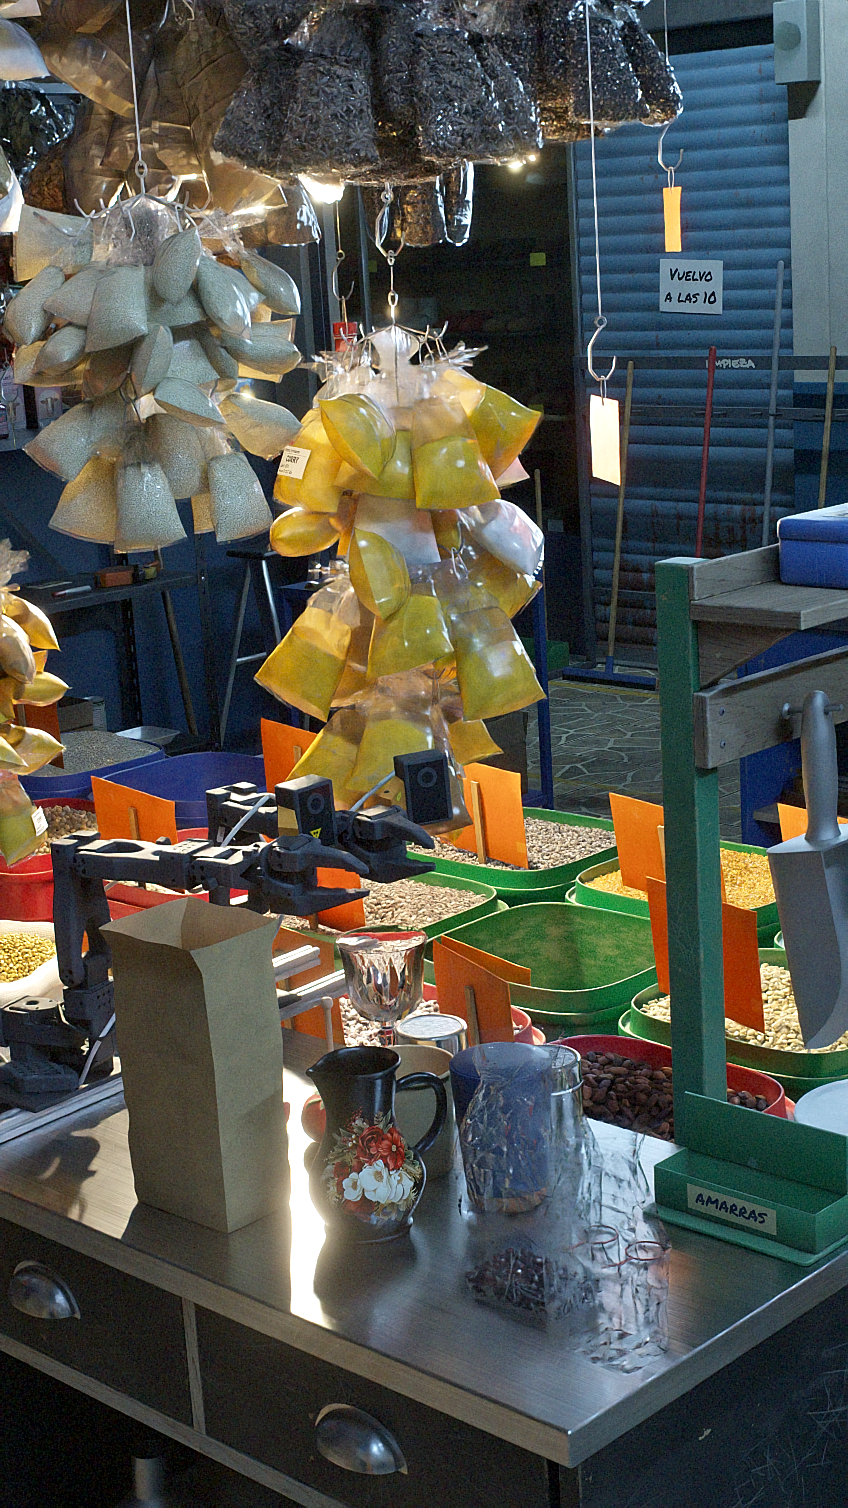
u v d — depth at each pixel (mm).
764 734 2044
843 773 5330
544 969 3258
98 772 4235
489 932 3196
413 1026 2122
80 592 5922
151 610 6562
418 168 2446
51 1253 2019
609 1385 1603
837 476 8067
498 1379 1620
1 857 3662
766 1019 2723
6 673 6210
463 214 3544
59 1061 2208
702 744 1989
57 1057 2213
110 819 3501
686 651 1982
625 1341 1664
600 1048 2703
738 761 7318
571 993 2860
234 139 2325
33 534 6221
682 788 2018
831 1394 1833
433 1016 2120
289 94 2333
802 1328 1787
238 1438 1874
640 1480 1647
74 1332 2020
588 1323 1695
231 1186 1877
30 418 5969
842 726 5392
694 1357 1644
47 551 6227
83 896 2117
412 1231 1869
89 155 2787
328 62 2241
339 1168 1835
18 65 4083
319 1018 2645
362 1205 1827
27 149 3917
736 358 8169
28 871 3651
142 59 2712
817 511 2040
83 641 6393
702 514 8279
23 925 3380
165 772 4284
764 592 1985
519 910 3230
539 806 6903
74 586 6064
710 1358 1659
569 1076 1973
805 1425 1809
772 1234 1801
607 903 3272
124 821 3475
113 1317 1969
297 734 3717
